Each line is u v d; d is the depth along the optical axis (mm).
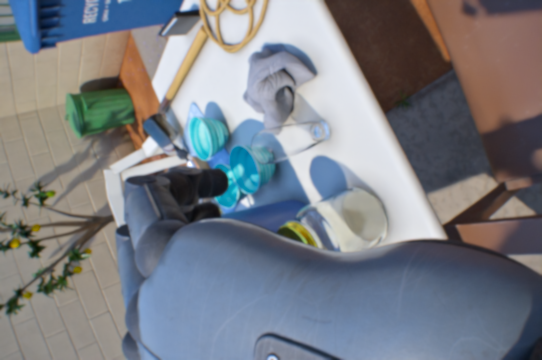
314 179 685
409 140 1313
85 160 3581
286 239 91
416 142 1294
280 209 680
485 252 73
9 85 2953
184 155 1056
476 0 630
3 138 3269
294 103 670
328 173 651
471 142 1139
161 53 2724
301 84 633
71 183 3449
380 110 549
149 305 96
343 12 1383
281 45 648
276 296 79
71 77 3302
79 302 3141
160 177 149
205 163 999
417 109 1255
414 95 1249
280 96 637
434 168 1267
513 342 60
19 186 3213
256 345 78
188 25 851
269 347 76
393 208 561
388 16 1243
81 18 1470
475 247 75
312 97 630
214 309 84
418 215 530
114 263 3392
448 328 63
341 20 1400
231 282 83
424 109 1235
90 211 3447
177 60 985
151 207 116
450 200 1252
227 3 728
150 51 2871
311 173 687
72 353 2967
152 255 98
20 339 2817
